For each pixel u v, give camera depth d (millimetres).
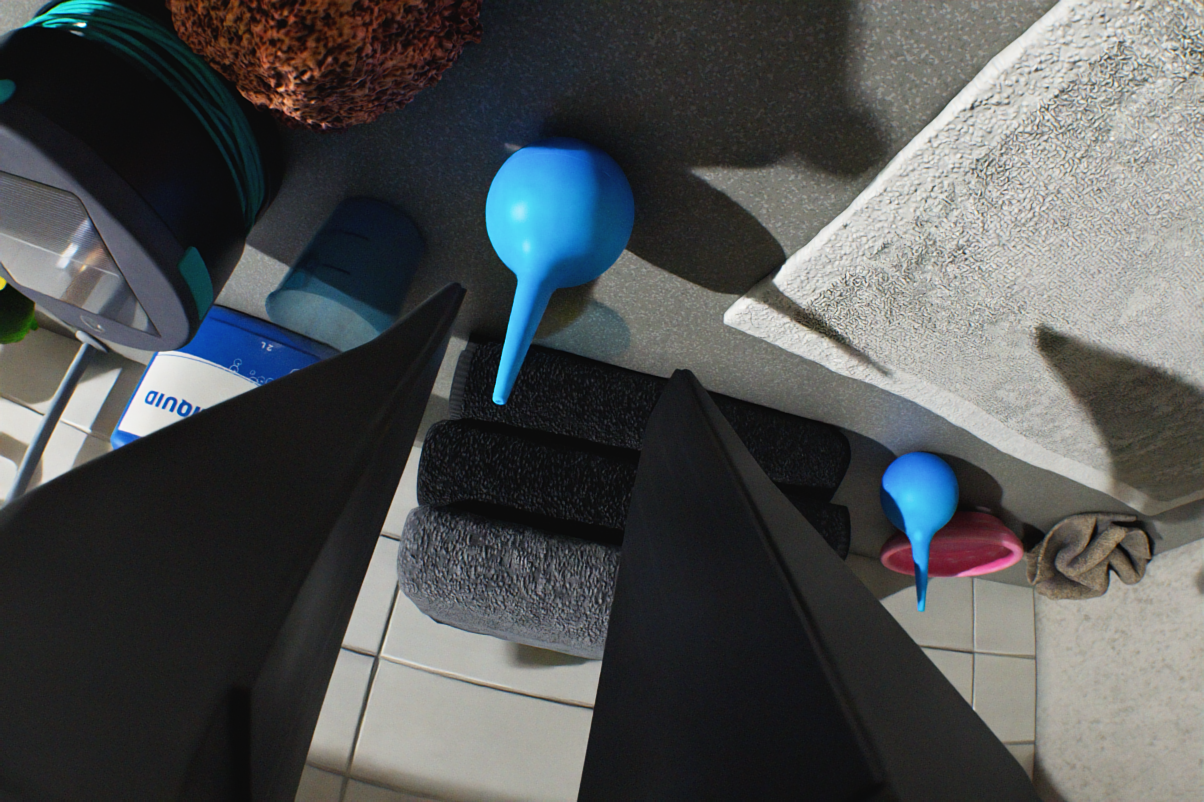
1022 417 291
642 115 189
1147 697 405
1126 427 272
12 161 124
